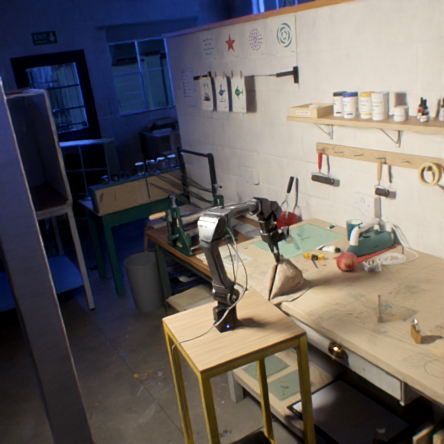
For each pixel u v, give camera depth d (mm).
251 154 3392
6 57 6159
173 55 3972
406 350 1661
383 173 2436
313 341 2002
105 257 5266
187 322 1965
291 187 2989
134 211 4283
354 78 2435
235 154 3571
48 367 693
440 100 2066
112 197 4106
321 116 2483
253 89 3175
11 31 6127
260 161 3322
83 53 6604
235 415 2770
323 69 2597
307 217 3053
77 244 3983
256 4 7066
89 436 748
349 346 1763
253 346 1752
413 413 2308
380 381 1715
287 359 2818
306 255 2403
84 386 3198
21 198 628
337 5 2400
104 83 6829
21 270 646
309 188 2957
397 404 2375
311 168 2895
